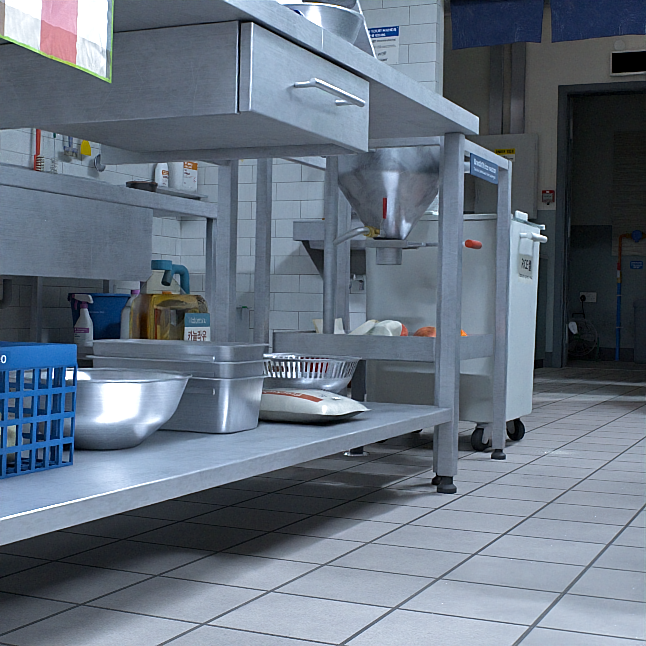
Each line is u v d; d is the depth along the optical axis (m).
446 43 8.857
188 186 6.165
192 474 1.537
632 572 1.848
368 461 3.138
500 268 3.224
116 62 1.697
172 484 1.490
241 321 6.042
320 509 2.380
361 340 2.858
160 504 2.397
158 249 6.176
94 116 1.714
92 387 1.658
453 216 2.605
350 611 1.583
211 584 1.720
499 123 8.636
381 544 2.039
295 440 1.922
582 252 9.971
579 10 5.539
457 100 8.824
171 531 2.115
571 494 2.634
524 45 8.553
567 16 5.562
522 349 3.545
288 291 6.109
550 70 8.521
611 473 2.988
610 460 3.251
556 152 8.508
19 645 1.387
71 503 1.289
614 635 1.484
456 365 2.614
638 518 2.338
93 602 1.599
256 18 1.602
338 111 1.894
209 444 1.842
